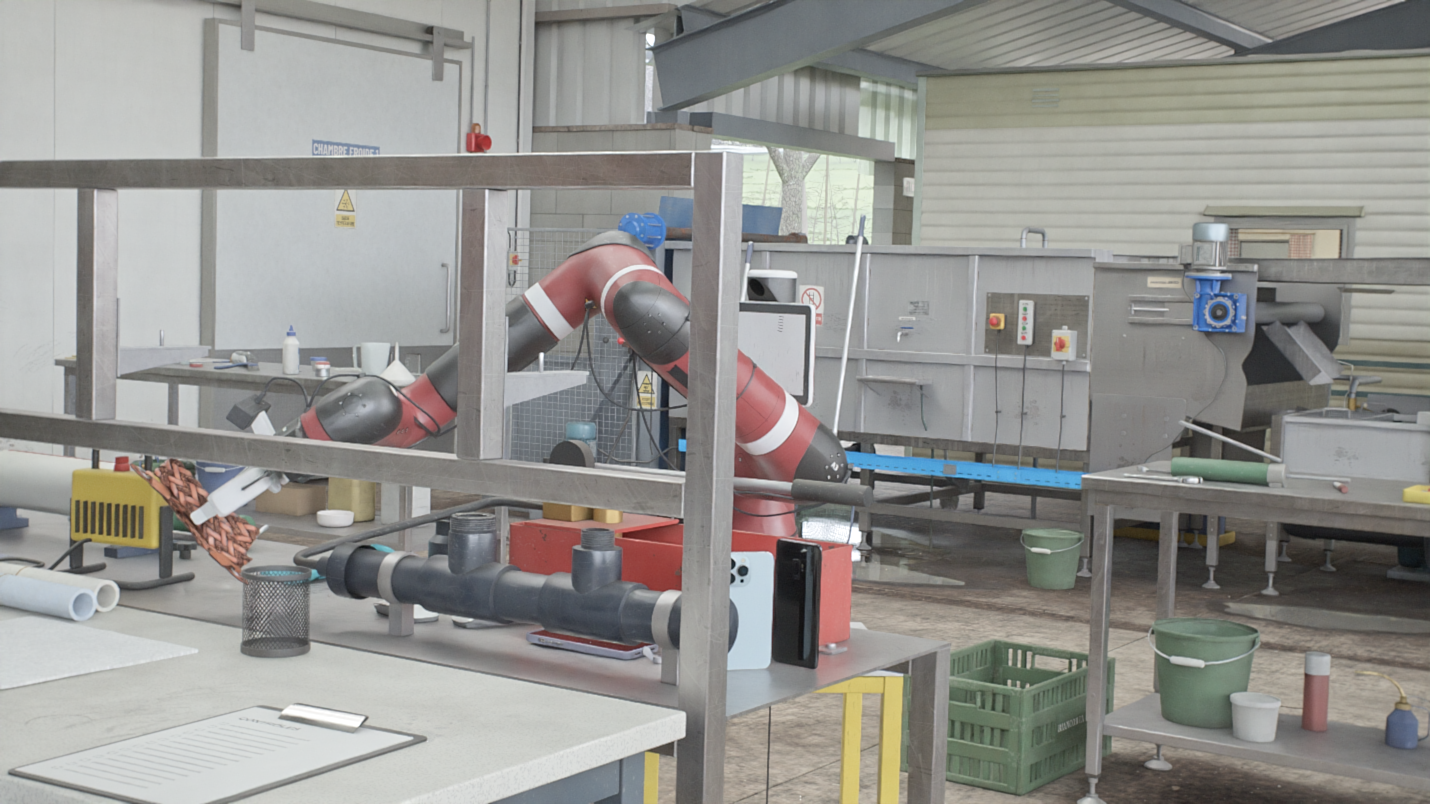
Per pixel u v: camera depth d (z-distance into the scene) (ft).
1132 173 40.469
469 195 7.107
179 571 9.480
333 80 38.286
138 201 34.812
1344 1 54.027
